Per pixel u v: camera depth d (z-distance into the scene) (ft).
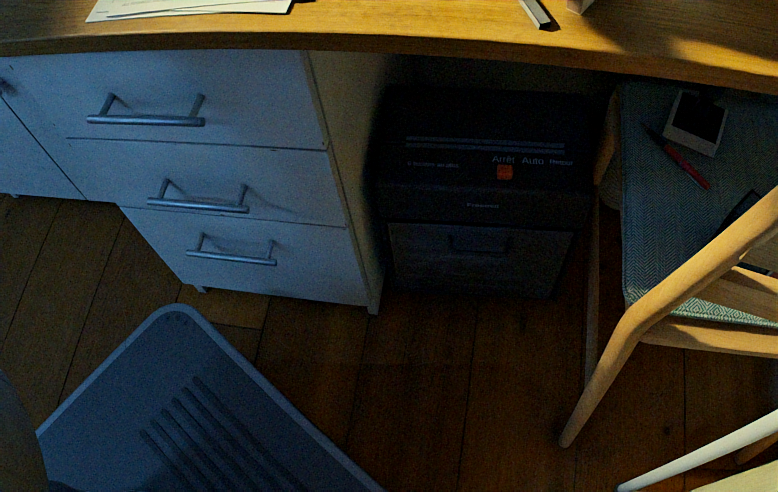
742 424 3.258
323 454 2.524
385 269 3.957
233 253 3.203
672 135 2.446
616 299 3.733
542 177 2.776
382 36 1.608
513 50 1.574
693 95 2.483
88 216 4.394
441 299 3.838
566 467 3.265
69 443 2.608
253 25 1.662
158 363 2.782
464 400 3.512
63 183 4.064
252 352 3.762
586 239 3.958
